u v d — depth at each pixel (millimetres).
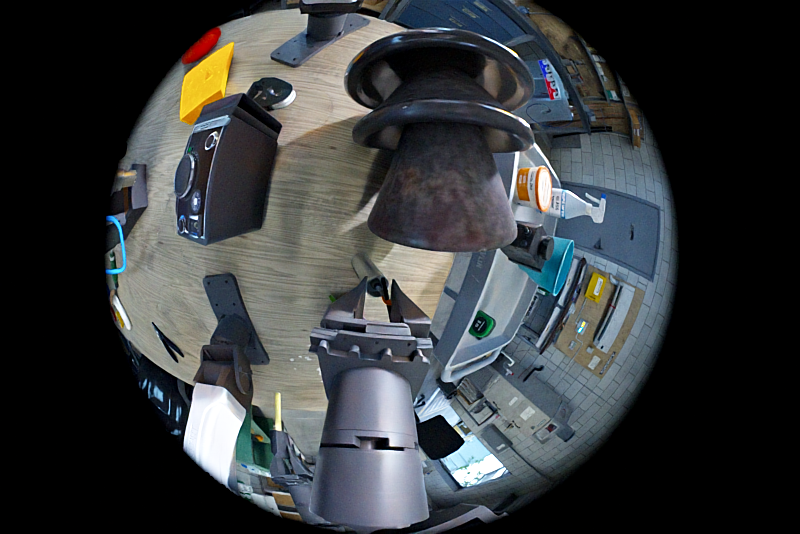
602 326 857
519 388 1385
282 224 215
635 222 571
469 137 123
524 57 656
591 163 1138
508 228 134
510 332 601
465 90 86
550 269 360
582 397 720
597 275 1093
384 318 328
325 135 201
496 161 349
